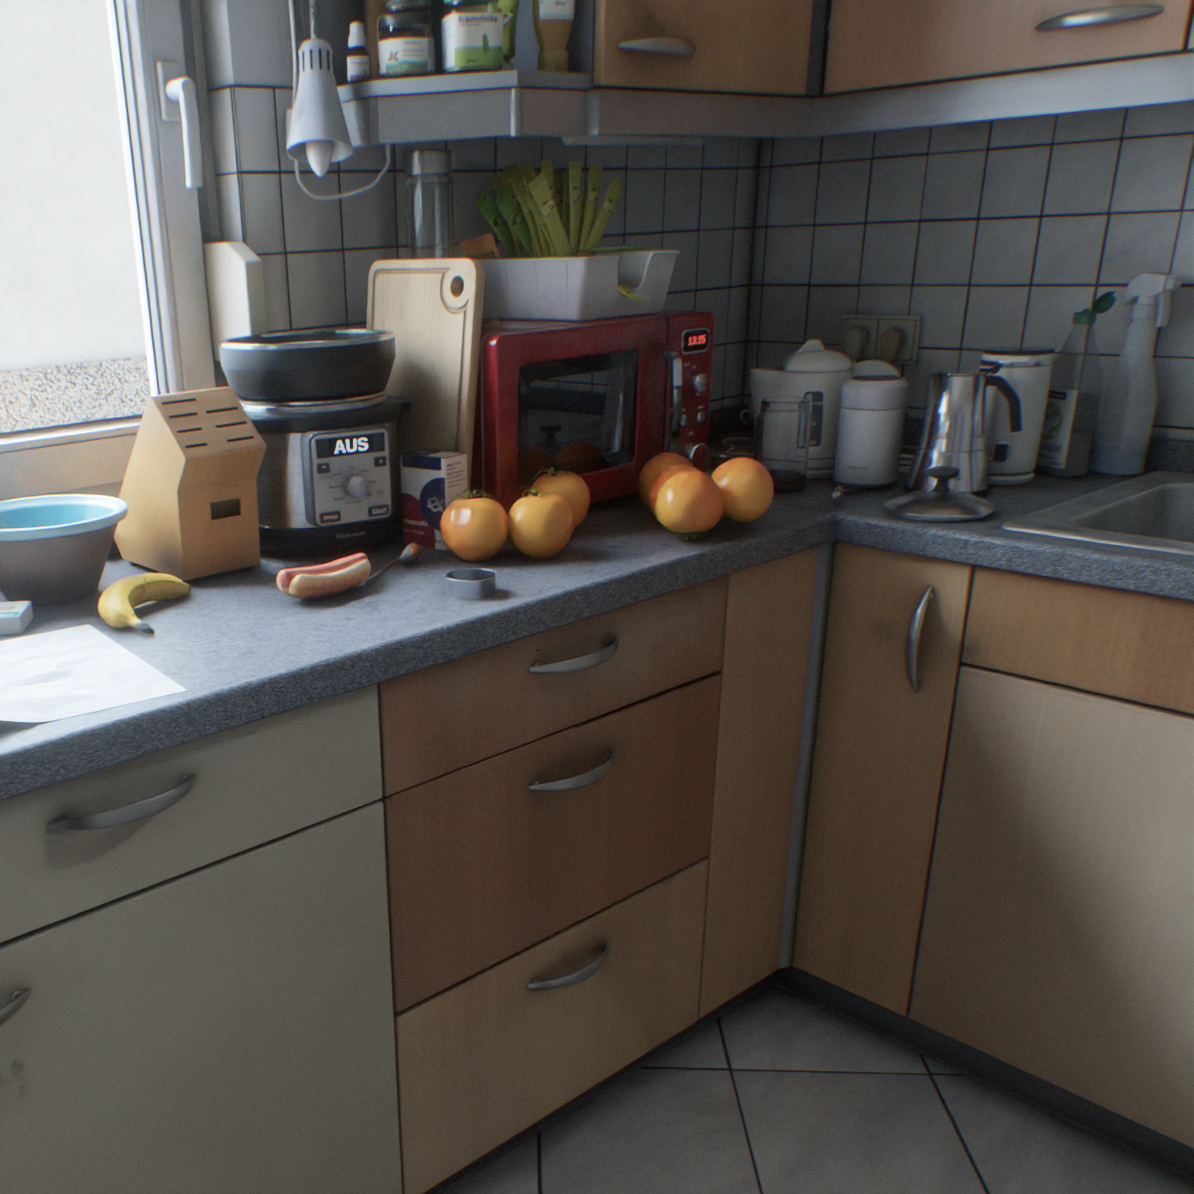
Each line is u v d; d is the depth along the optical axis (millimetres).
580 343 1705
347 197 1785
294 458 1576
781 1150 1815
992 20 1669
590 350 1721
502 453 1671
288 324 1783
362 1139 1514
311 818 1312
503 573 1527
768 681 1797
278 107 1677
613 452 1817
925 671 1736
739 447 2292
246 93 1643
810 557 1774
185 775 1192
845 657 1827
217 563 1550
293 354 1522
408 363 1718
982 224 2052
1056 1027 1738
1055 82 1637
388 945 1444
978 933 1789
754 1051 2033
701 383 1867
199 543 1524
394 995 1479
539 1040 1690
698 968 1902
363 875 1385
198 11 1619
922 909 1855
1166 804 1539
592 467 1796
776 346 2403
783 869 1981
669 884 1784
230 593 1495
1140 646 1510
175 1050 1284
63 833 1126
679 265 2266
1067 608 1563
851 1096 1919
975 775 1723
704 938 1890
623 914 1732
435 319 1662
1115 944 1639
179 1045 1286
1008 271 2042
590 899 1672
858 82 1828
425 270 1665
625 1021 1813
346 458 1568
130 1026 1238
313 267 1782
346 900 1379
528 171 1794
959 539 1625
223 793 1229
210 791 1218
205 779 1210
